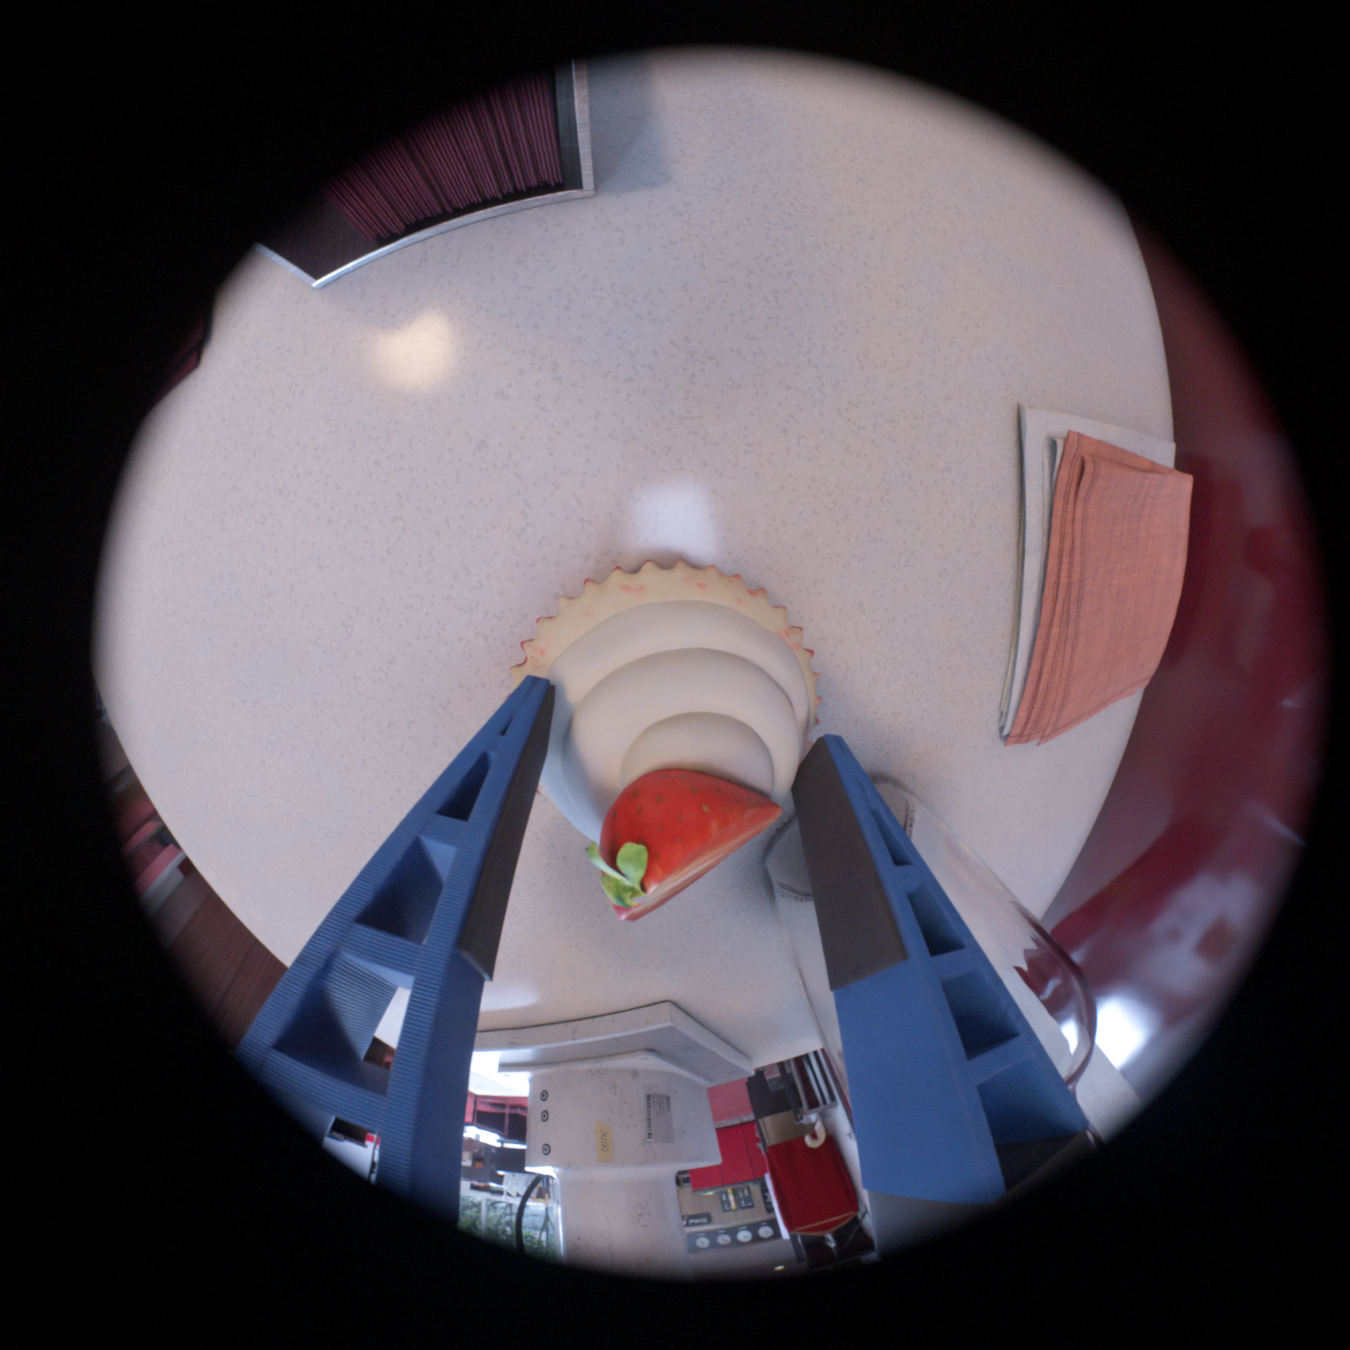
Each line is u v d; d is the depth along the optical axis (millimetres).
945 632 133
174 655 74
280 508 75
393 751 109
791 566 114
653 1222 94
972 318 93
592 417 90
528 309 75
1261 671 101
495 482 90
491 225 62
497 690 110
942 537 120
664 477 99
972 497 117
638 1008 187
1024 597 130
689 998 193
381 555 89
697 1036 192
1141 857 188
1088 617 132
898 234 80
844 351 94
